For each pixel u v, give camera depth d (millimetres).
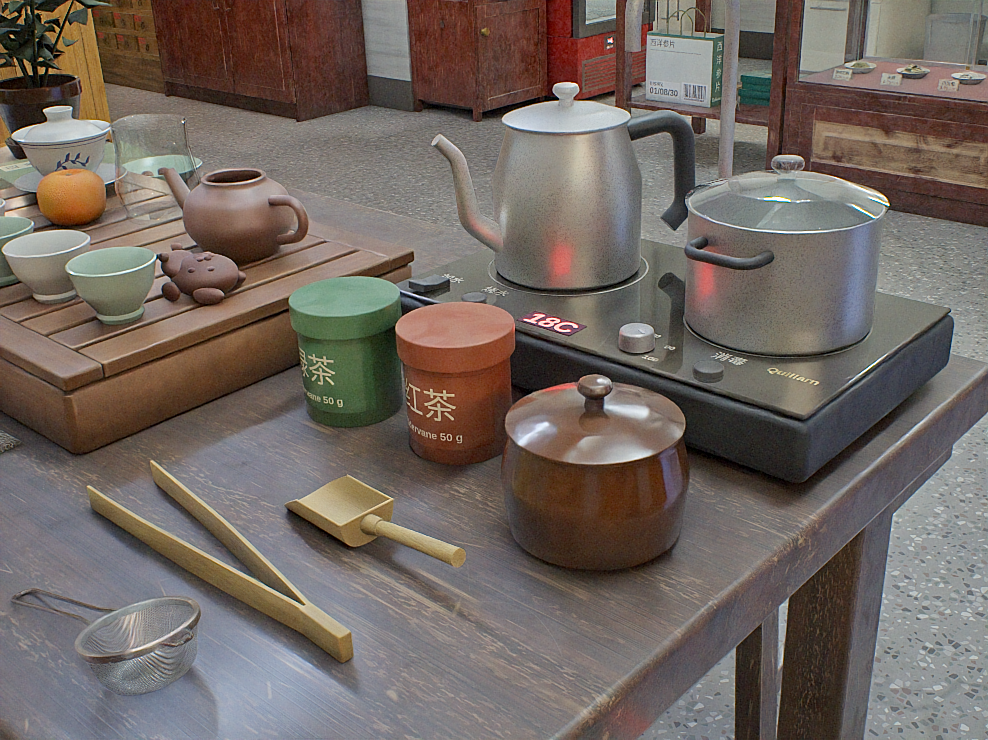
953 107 3364
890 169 3559
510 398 774
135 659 590
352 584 644
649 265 944
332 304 797
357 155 4496
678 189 946
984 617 1739
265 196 946
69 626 618
